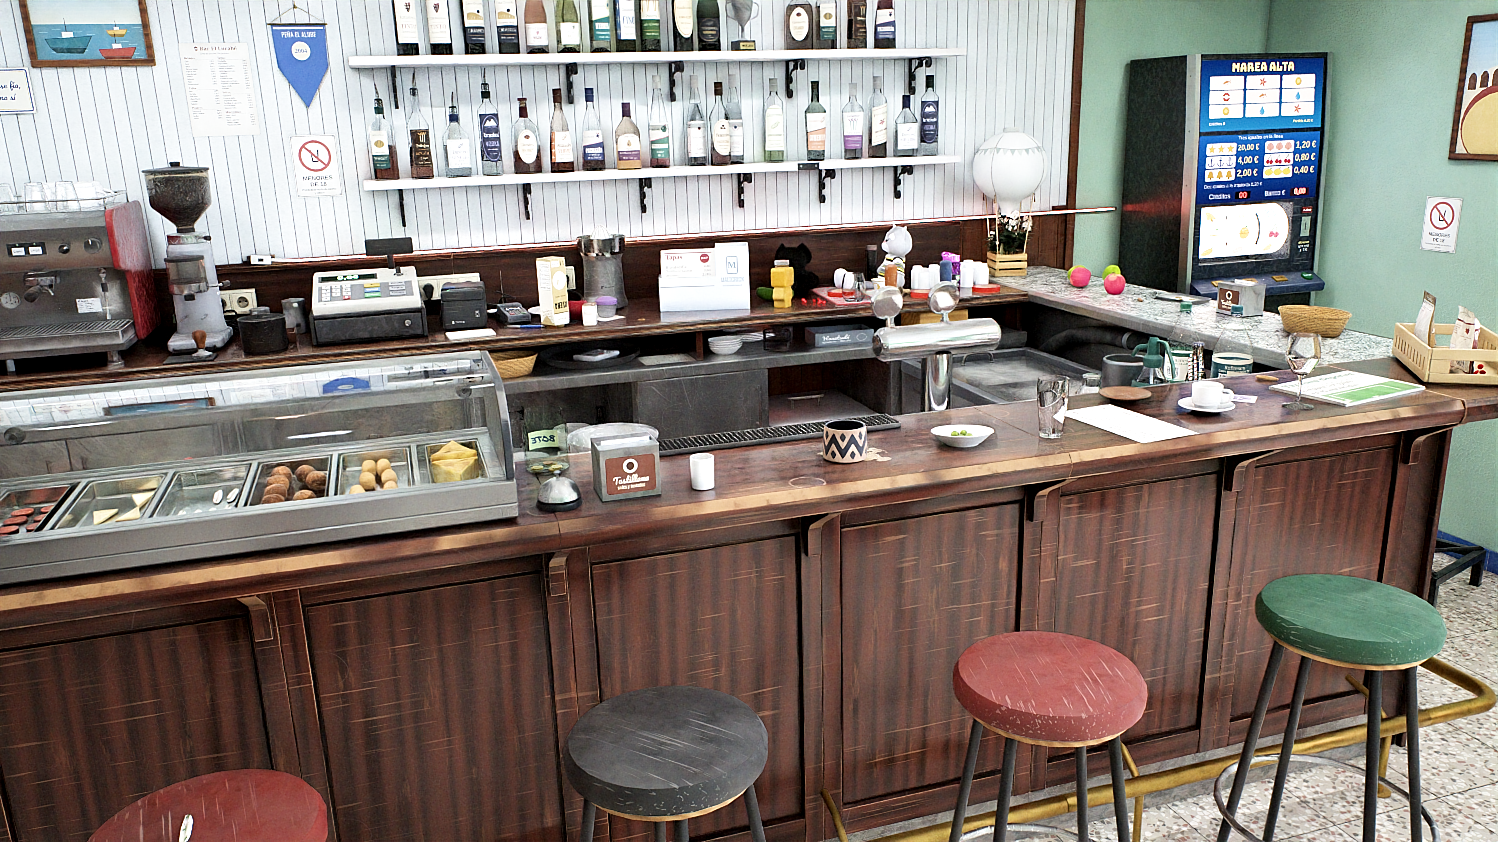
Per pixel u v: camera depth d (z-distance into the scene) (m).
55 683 1.969
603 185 4.229
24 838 2.020
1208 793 2.911
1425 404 2.537
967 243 4.756
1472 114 4.061
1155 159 4.658
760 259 4.469
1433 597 3.846
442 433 2.253
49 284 3.356
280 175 3.877
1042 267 4.828
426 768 2.225
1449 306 4.242
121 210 3.441
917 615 2.494
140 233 3.671
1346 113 4.590
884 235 4.607
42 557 1.749
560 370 3.883
